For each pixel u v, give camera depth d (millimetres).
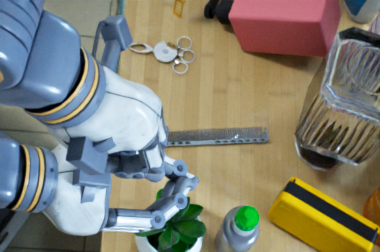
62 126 457
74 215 594
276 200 779
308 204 748
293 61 933
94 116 463
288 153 871
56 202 586
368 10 941
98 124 466
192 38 931
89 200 596
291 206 750
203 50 925
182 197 663
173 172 678
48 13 427
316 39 849
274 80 917
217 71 913
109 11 1883
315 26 827
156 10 944
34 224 1598
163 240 706
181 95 890
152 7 946
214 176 846
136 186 828
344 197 854
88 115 455
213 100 893
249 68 920
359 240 737
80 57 447
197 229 701
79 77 445
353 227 743
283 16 839
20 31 383
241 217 702
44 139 1695
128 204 817
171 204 653
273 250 813
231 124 880
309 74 927
